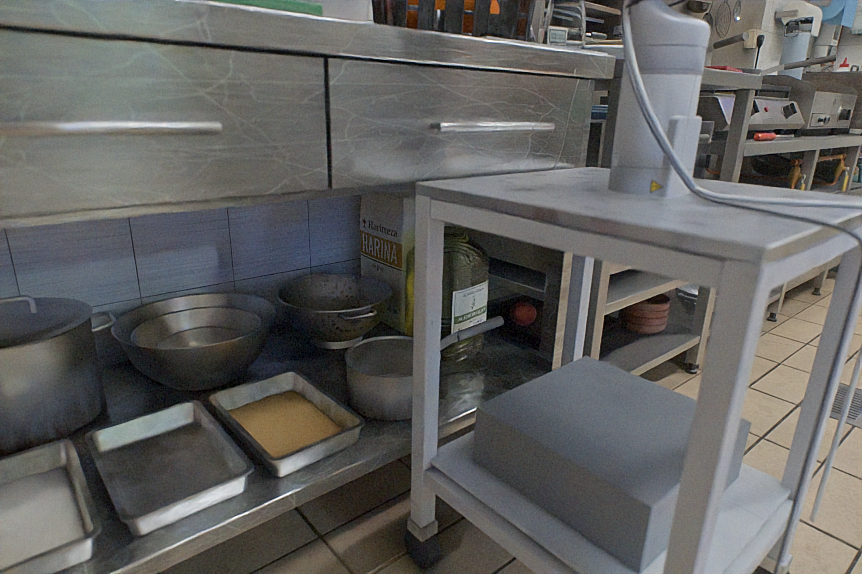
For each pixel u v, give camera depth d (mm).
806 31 1962
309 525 1035
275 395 1034
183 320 1184
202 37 546
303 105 641
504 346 1295
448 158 806
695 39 625
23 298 905
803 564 974
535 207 601
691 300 1755
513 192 681
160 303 1174
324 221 1431
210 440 895
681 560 546
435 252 767
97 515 685
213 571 927
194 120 569
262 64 599
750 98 1413
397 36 689
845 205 620
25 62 471
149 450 875
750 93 1405
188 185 581
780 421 1427
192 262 1239
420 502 894
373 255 1380
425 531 908
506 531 751
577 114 974
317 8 624
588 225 554
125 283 1160
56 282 1079
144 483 800
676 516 541
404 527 1034
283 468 816
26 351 831
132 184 547
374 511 1072
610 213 559
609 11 1502
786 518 791
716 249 463
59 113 495
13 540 687
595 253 556
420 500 893
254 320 1167
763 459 1266
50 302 977
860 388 1608
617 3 1540
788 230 499
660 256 504
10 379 827
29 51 470
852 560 988
